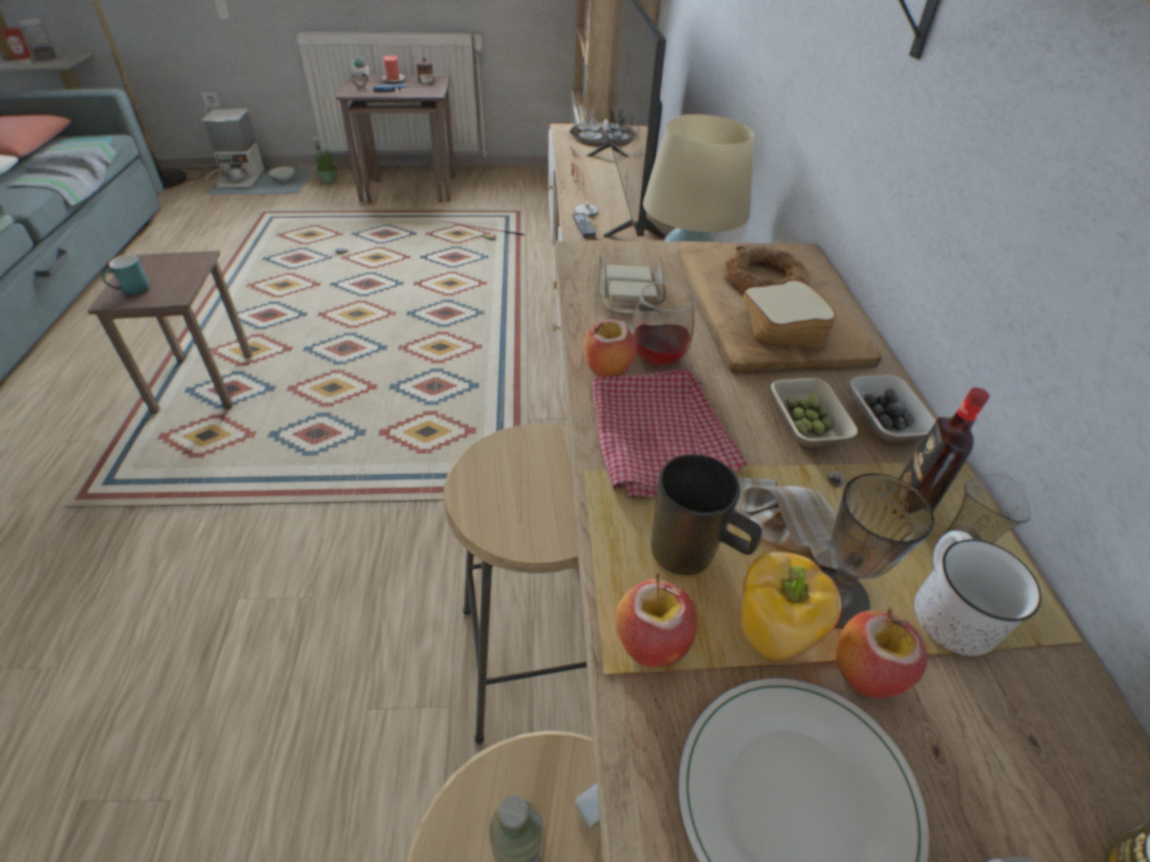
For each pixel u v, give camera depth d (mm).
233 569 1698
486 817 728
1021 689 586
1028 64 686
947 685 587
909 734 553
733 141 1437
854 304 1074
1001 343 749
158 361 2321
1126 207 575
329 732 1403
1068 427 653
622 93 2204
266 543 1765
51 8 3040
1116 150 583
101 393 2189
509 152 3750
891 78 961
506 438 1186
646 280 1065
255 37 3226
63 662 1482
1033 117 684
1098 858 481
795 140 1324
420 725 1425
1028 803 512
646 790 514
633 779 520
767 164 1485
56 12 3054
